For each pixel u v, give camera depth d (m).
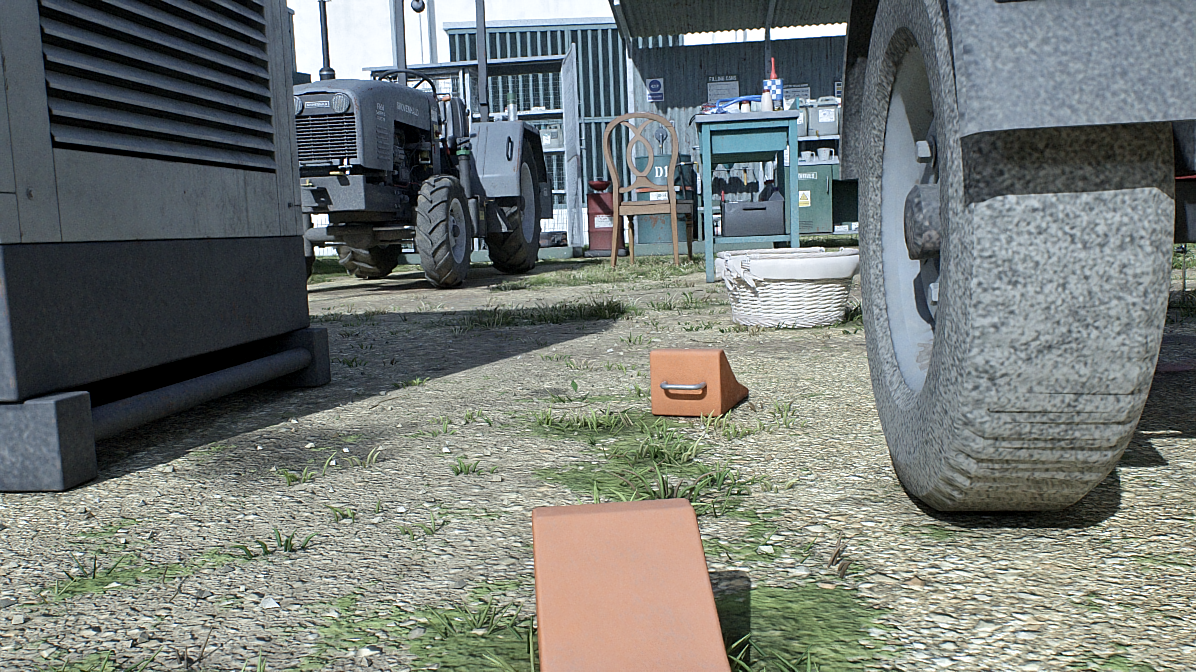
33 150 1.203
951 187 0.732
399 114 5.309
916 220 0.938
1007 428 0.753
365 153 4.853
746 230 4.870
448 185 5.154
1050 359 0.716
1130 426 0.752
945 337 0.762
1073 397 0.731
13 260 1.163
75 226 1.278
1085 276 0.691
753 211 4.856
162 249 1.478
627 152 6.754
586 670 0.565
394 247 7.209
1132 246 0.685
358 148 4.826
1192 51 0.622
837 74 10.076
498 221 6.144
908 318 1.084
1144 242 0.683
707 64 10.232
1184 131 0.883
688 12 9.632
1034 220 0.686
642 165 9.890
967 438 0.774
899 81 1.026
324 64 5.761
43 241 1.217
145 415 1.369
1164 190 0.680
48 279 1.223
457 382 1.926
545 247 10.110
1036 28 0.639
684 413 1.485
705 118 4.767
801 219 9.652
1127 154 0.678
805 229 9.658
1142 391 0.733
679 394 1.484
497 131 6.454
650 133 10.374
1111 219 0.680
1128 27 0.631
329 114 4.840
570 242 9.848
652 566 0.621
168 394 1.435
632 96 10.351
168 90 1.565
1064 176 0.682
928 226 0.931
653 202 6.812
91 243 1.312
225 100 1.672
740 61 10.180
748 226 4.867
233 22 1.727
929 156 0.978
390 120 5.166
